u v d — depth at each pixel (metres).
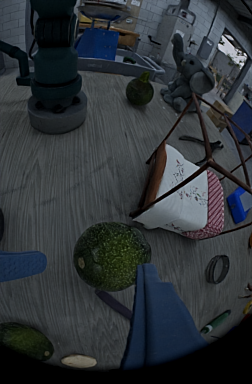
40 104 0.252
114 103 0.392
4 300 0.072
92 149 0.277
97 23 1.826
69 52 0.184
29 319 0.063
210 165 0.072
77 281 0.133
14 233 0.154
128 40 1.246
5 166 0.216
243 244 0.172
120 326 0.082
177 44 0.299
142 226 0.201
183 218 0.158
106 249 0.098
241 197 0.224
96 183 0.235
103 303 0.113
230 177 0.068
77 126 0.301
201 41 2.028
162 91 0.480
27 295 0.096
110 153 0.279
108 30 0.500
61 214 0.192
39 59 0.176
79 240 0.121
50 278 0.127
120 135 0.315
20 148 0.246
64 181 0.226
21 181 0.208
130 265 0.088
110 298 0.112
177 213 0.154
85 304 0.109
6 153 0.232
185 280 0.139
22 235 0.157
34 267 0.060
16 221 0.167
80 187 0.225
